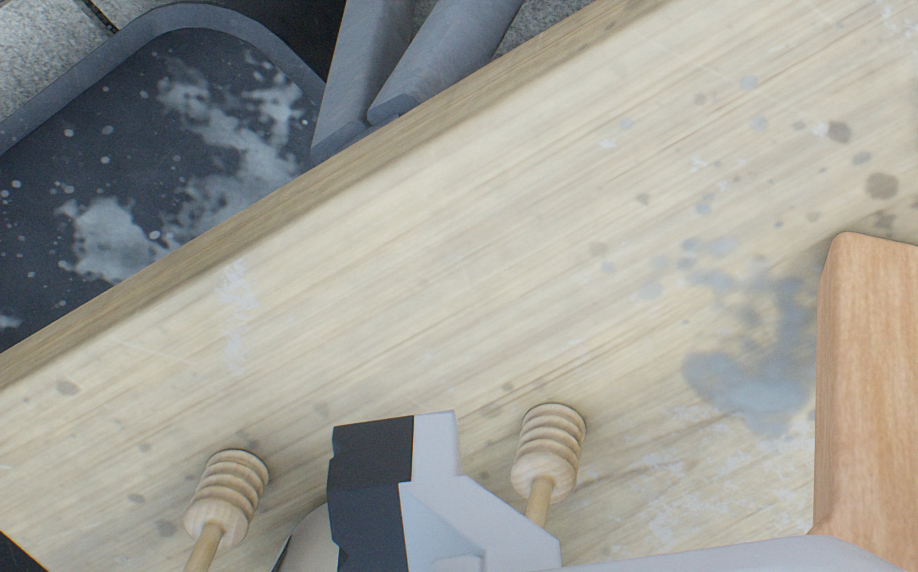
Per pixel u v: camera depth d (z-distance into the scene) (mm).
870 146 503
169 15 1025
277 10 1080
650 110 498
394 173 512
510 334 540
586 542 583
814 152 504
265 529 583
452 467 199
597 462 565
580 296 532
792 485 568
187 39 1223
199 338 543
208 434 563
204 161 1274
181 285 537
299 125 1257
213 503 543
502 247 523
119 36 1033
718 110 498
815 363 543
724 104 497
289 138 1262
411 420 209
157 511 580
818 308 509
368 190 515
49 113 1061
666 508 574
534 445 536
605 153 506
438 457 201
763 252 522
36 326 1353
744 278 527
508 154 507
